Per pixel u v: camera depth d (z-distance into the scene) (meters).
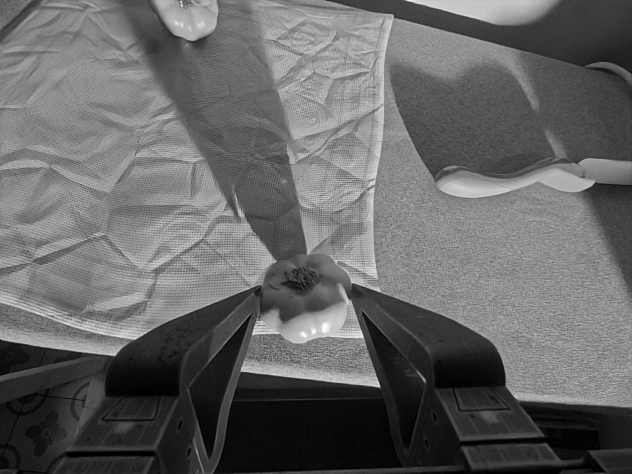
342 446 0.605
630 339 0.177
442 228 0.184
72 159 0.163
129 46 0.197
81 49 0.189
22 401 0.796
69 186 0.157
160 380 0.063
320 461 0.590
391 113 0.212
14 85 0.173
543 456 0.052
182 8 0.182
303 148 0.189
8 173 0.155
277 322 0.116
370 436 0.619
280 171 0.180
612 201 0.215
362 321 0.123
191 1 0.182
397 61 0.233
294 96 0.203
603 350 0.172
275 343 0.146
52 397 0.810
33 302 0.135
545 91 0.248
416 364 0.073
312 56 0.219
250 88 0.200
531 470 0.050
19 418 0.782
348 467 0.593
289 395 0.652
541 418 0.991
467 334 0.074
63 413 0.801
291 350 0.146
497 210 0.196
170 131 0.179
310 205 0.175
